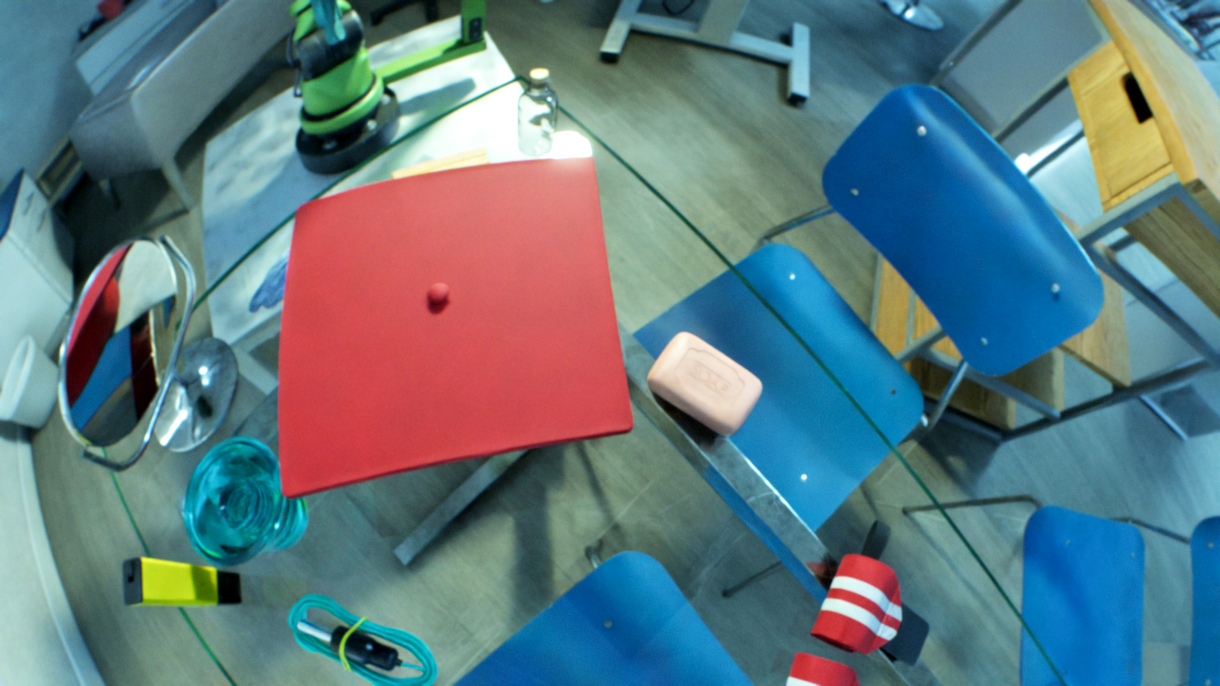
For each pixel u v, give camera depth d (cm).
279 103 44.9
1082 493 165.4
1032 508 156.8
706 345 45.5
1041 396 126.8
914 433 98.7
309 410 28.2
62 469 63.9
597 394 34.5
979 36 95.9
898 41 154.8
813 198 136.6
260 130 44.5
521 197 32.7
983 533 149.7
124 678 75.4
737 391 46.1
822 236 136.8
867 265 141.1
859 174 64.9
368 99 43.8
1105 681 104.5
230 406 33.6
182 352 30.8
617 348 34.9
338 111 42.3
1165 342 158.9
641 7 120.5
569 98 113.9
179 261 23.0
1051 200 173.4
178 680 82.3
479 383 32.0
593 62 115.9
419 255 30.4
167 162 50.1
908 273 74.2
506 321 32.6
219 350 32.4
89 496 70.3
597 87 116.4
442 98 55.9
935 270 71.0
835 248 137.9
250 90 74.6
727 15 111.8
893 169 61.9
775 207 132.5
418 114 54.8
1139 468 178.2
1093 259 71.2
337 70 35.9
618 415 35.0
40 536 57.5
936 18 162.5
